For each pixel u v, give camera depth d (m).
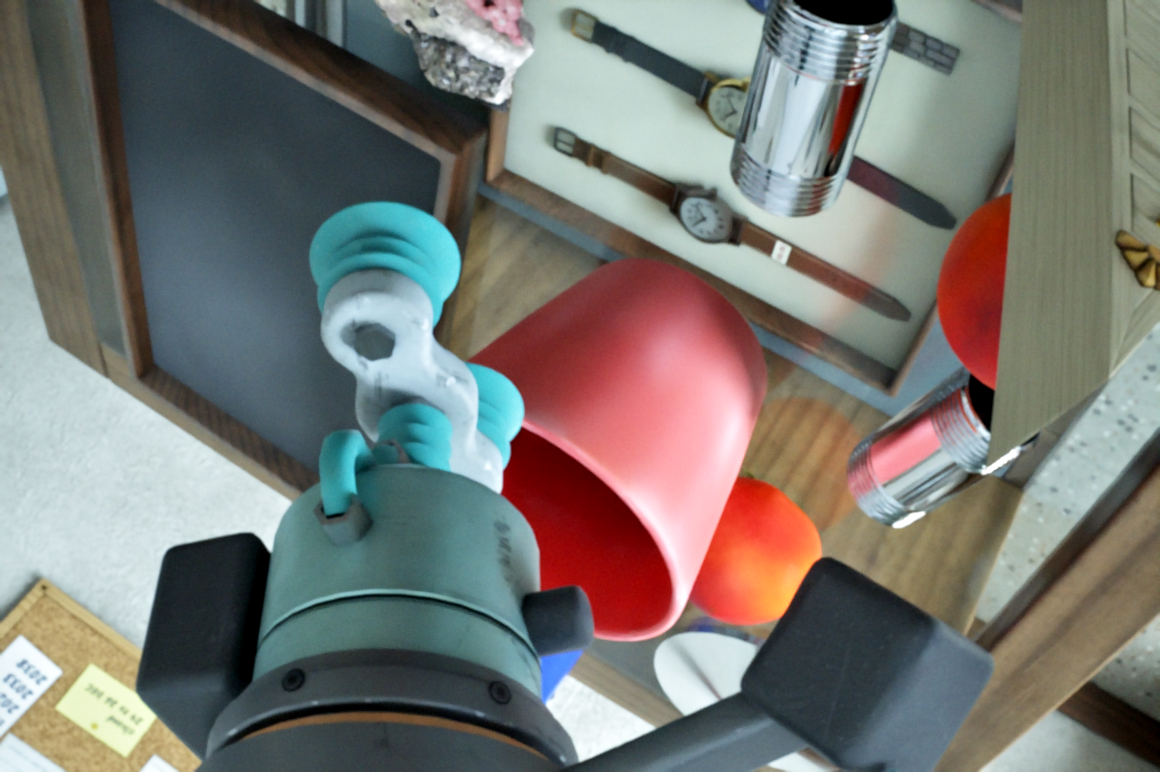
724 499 0.403
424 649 0.196
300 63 0.427
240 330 0.607
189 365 0.665
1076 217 0.208
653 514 0.359
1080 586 0.424
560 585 0.438
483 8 0.369
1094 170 0.208
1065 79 0.236
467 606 0.206
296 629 0.202
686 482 0.374
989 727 0.512
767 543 0.447
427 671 0.186
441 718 0.184
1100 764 1.831
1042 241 0.218
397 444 0.243
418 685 0.184
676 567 0.368
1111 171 0.202
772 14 0.305
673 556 0.366
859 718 0.158
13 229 2.153
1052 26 0.253
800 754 0.593
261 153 0.497
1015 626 0.459
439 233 0.263
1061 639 0.448
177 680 0.212
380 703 0.181
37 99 0.577
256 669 0.208
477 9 0.370
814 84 0.305
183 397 0.680
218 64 0.472
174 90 0.499
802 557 0.452
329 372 0.587
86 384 1.980
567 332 0.388
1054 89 0.239
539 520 0.449
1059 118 0.232
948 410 0.363
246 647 0.218
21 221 0.677
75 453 1.901
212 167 0.523
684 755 0.173
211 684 0.211
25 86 0.575
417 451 0.252
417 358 0.256
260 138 0.490
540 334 0.390
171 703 0.215
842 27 0.292
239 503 1.895
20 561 1.775
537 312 0.412
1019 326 0.213
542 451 0.457
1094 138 0.213
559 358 0.377
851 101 0.310
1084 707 1.880
